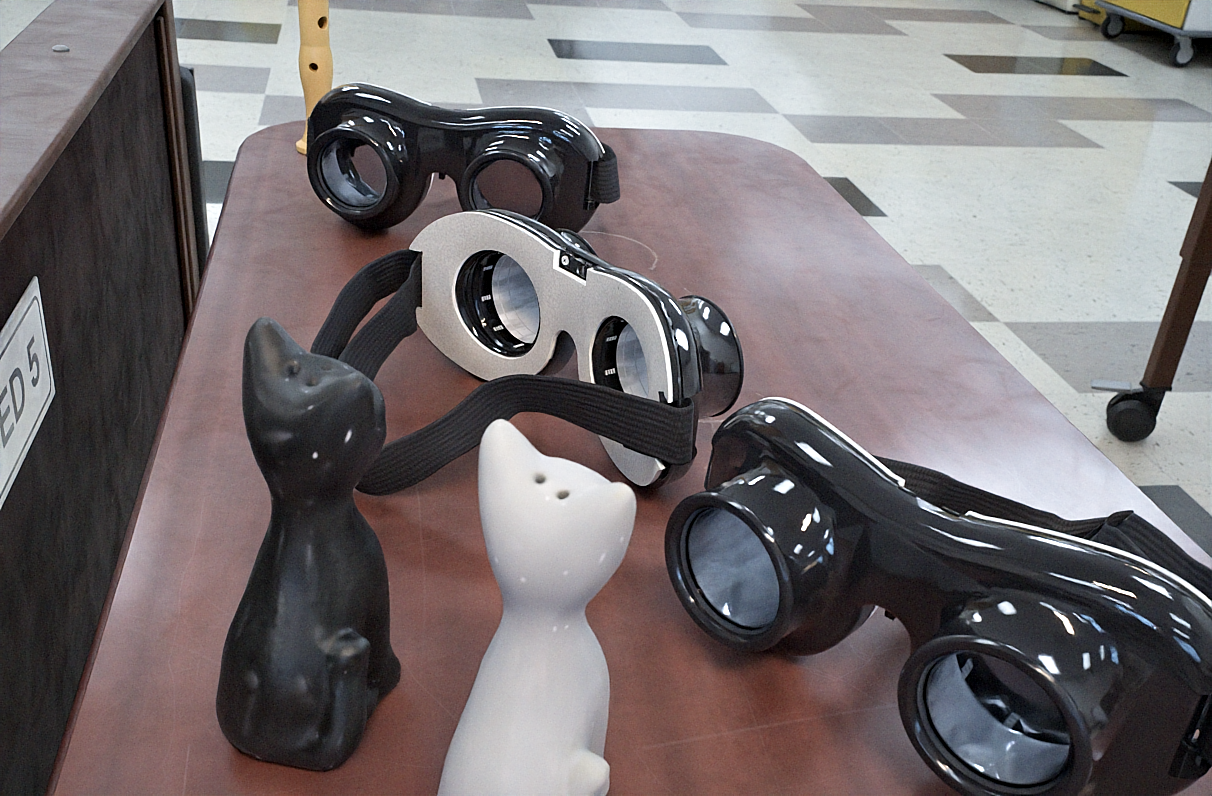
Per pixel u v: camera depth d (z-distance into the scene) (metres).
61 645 0.548
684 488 0.462
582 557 0.254
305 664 0.309
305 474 0.290
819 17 5.237
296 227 0.665
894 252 0.705
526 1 5.044
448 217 0.498
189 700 0.344
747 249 0.692
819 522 0.344
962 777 0.314
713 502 0.343
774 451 0.354
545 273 0.478
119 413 0.671
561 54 4.269
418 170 0.641
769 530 0.333
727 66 4.309
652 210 0.737
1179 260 2.880
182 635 0.368
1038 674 0.288
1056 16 5.638
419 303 0.521
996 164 3.478
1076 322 2.509
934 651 0.304
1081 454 0.510
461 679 0.359
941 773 0.315
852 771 0.340
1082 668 0.295
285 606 0.308
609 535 0.252
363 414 0.283
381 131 0.630
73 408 0.571
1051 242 2.929
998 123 3.882
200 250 0.927
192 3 4.451
